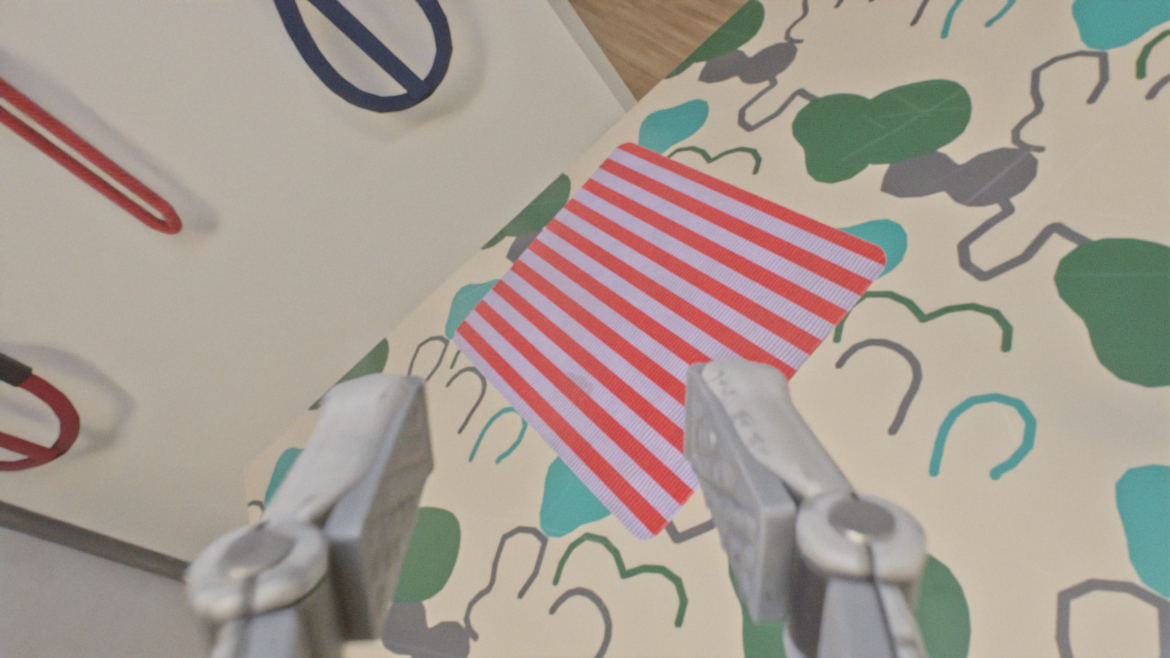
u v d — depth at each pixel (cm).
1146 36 55.8
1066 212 52.3
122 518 124.4
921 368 52.2
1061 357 47.6
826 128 68.7
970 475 47.0
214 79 94.6
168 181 98.9
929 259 56.2
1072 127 55.3
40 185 92.7
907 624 6.0
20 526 56.7
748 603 8.2
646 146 81.8
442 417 77.2
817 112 70.4
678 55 213.4
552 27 109.9
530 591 60.5
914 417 50.8
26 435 109.5
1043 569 42.3
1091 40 58.2
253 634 6.1
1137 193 50.2
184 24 90.0
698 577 53.3
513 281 81.9
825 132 68.5
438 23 95.0
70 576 132.8
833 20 75.7
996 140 58.3
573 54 113.6
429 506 71.6
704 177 73.9
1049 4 62.1
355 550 7.4
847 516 7.1
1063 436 45.2
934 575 45.2
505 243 86.8
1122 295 47.5
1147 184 50.2
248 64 95.4
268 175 104.1
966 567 44.5
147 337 109.3
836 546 6.8
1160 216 48.7
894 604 6.2
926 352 52.6
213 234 105.3
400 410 9.6
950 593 44.3
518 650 58.3
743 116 75.7
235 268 109.3
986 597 43.2
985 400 48.8
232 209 104.5
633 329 68.6
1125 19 57.5
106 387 110.8
